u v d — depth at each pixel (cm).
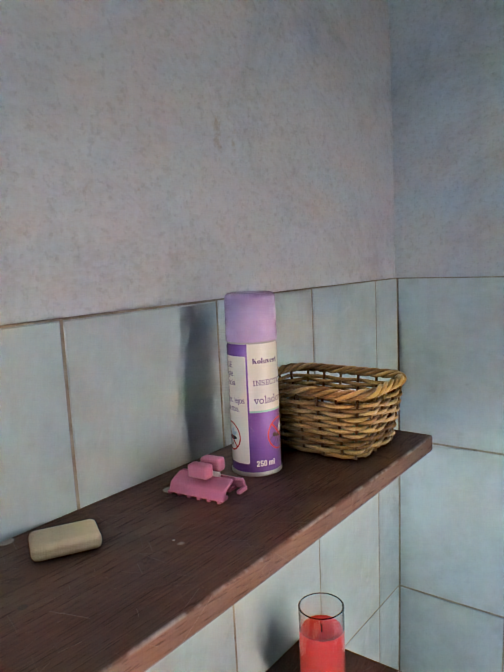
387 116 98.0
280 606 76.9
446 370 98.7
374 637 101.8
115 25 52.0
